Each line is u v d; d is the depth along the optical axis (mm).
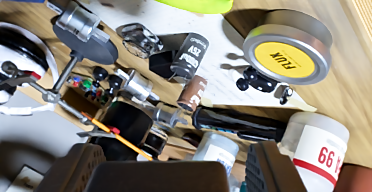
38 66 499
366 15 219
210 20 281
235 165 684
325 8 217
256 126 405
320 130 330
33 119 701
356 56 244
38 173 714
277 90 336
